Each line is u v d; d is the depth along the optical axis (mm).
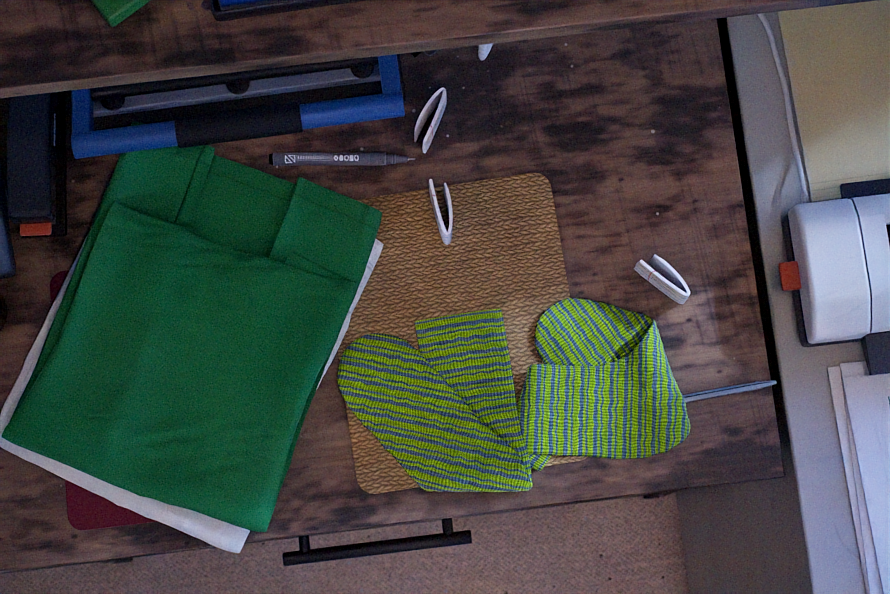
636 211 1495
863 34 1542
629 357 1459
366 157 1489
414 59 1515
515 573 2172
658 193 1498
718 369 1473
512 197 1492
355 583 2168
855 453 1478
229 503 1416
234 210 1486
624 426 1457
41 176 1432
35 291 1477
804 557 1484
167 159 1487
